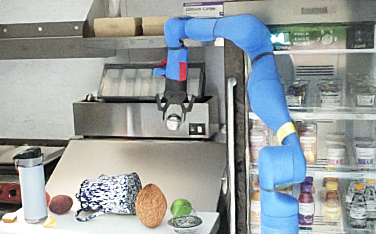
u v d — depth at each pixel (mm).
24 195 1721
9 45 2450
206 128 2094
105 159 2103
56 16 2478
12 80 2601
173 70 1706
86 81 2500
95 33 2098
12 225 1736
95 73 2480
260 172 1215
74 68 2503
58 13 2472
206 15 2163
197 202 1843
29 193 1714
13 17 2536
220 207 1869
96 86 2491
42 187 1736
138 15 2374
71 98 2536
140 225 1696
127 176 1757
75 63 2497
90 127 2224
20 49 2439
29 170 1701
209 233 1612
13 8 2527
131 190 1763
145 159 2066
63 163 2124
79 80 2508
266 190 1192
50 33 2500
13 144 2662
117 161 2082
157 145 2123
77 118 2231
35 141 2626
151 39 2005
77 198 1806
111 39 2047
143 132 2166
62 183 2029
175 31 1643
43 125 2602
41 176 1730
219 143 2094
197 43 1963
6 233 1688
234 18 1446
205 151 2049
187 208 1709
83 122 2228
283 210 1195
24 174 1705
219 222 1769
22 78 2584
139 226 1687
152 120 2146
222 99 2346
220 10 2146
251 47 1434
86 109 2213
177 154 2060
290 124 1245
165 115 1788
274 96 1284
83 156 2140
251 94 1322
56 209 1792
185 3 2175
